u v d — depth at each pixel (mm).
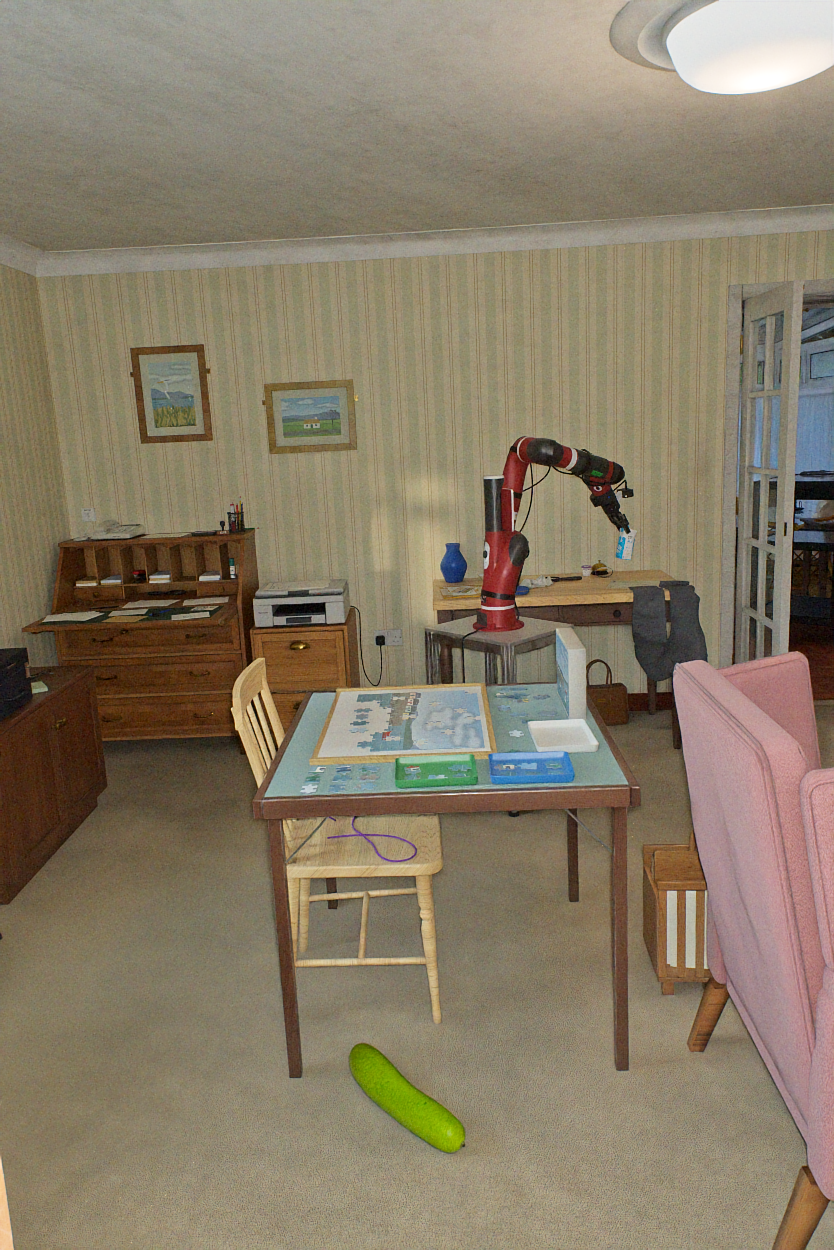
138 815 3808
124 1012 2510
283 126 2737
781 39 2009
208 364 4526
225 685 4383
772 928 1612
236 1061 2290
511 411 4530
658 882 2380
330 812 2047
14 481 4137
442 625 3809
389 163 3167
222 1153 2005
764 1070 2172
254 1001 2524
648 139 3060
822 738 4294
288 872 2313
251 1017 2457
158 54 2195
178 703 4417
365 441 4580
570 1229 1778
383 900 3021
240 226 4005
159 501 4673
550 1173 1908
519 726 2455
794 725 2090
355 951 2736
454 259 4392
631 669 4784
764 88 2243
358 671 4759
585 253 4370
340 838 2458
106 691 4407
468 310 4438
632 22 2125
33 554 4292
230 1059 2298
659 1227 1774
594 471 3791
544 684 2833
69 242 4176
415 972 2617
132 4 1943
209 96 2473
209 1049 2340
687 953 2475
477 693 2746
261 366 4520
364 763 2241
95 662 4378
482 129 2858
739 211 4225
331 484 4630
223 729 4430
